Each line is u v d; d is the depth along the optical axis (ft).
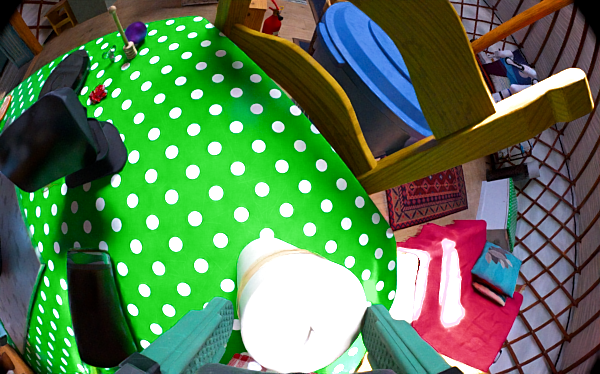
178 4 2.876
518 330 2.456
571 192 2.249
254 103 0.787
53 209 0.406
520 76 4.013
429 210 4.570
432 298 2.709
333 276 0.317
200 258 0.657
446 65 0.425
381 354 0.227
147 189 0.612
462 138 0.493
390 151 1.882
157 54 0.642
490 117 0.387
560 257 2.209
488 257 3.276
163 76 0.654
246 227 0.727
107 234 0.528
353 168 1.066
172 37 0.670
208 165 0.702
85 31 1.746
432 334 2.607
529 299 2.839
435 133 0.607
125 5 2.226
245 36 0.840
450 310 2.966
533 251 3.739
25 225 0.270
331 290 0.313
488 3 3.026
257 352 0.259
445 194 4.966
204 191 0.689
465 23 5.401
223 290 0.669
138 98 0.610
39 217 0.352
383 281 0.909
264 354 0.262
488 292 2.895
